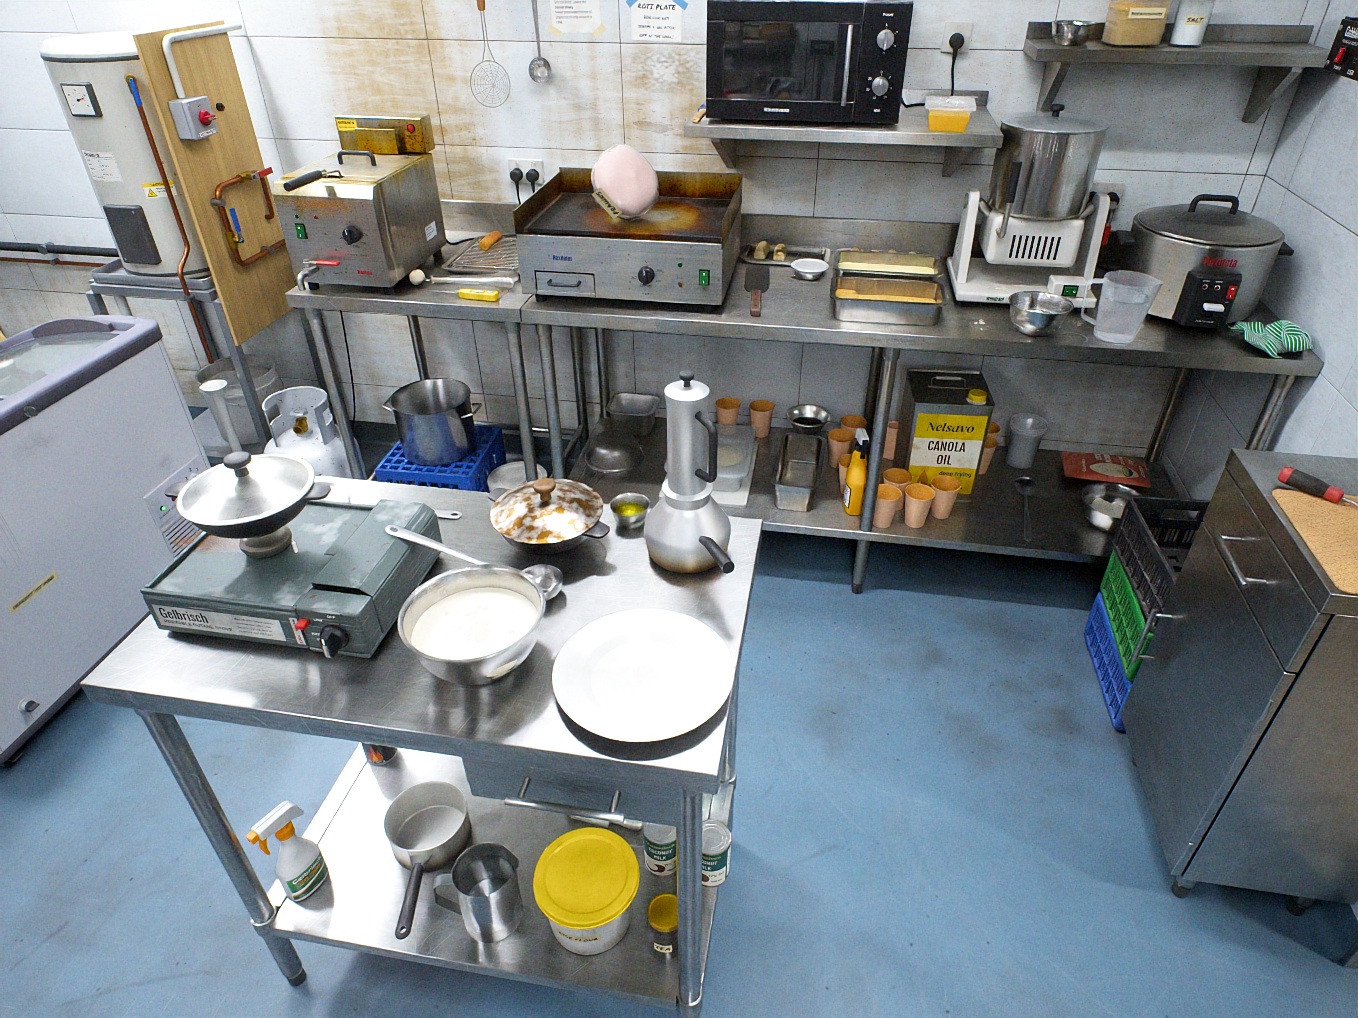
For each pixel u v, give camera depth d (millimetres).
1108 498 2621
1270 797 1590
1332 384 1971
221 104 2579
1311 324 2081
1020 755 2173
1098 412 2859
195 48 2473
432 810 1765
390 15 2541
